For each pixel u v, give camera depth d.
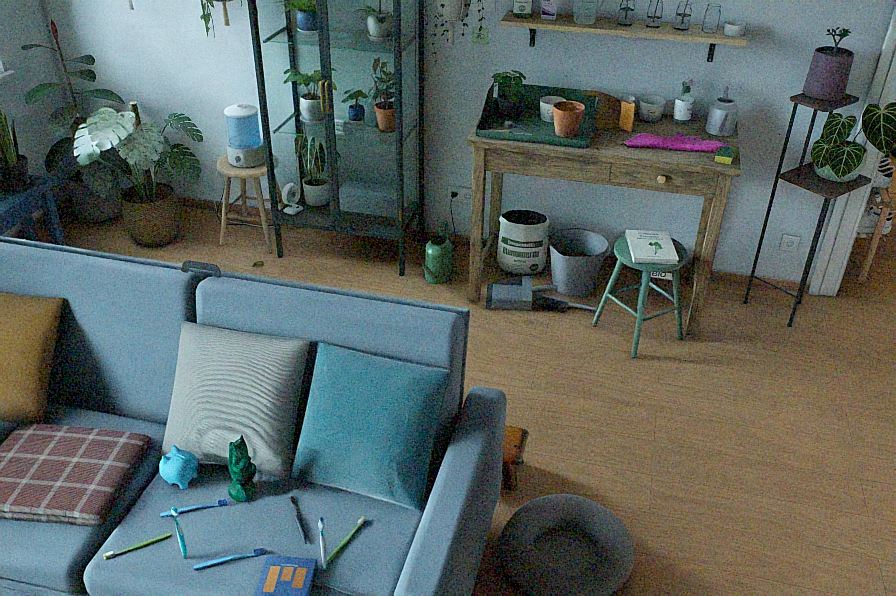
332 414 2.468
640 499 3.087
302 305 2.556
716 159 3.512
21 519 2.394
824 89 3.573
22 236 4.590
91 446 2.578
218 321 2.640
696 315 3.894
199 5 4.291
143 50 4.506
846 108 3.791
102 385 2.836
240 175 4.299
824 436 3.392
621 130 3.792
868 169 3.896
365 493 2.473
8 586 2.388
